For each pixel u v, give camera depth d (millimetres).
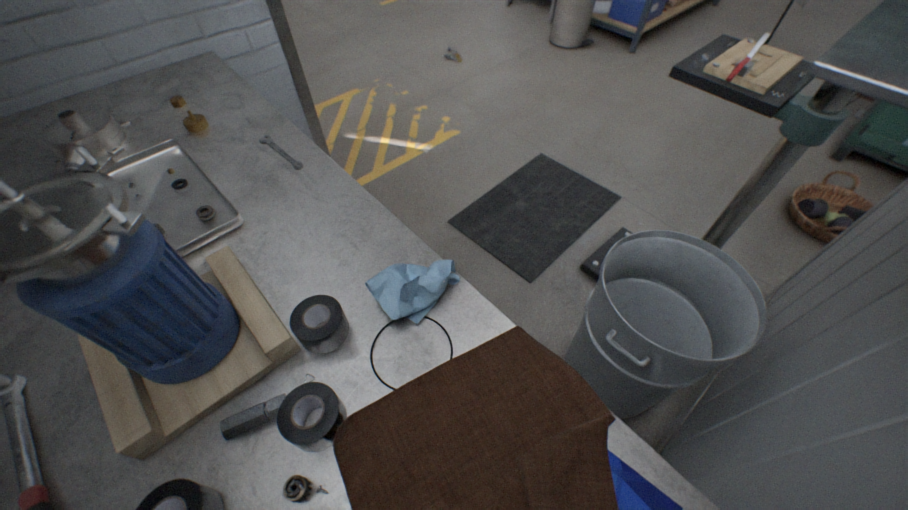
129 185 840
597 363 1188
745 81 984
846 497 427
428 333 631
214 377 571
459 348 615
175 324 495
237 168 889
